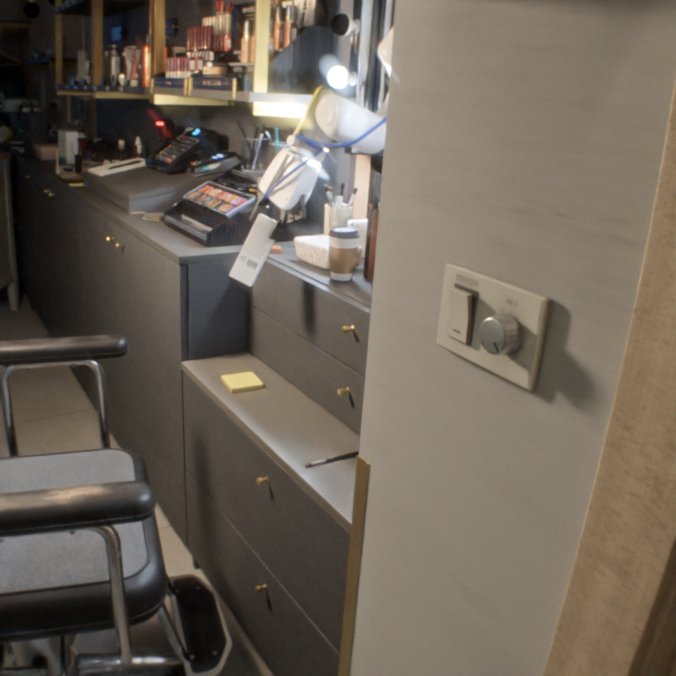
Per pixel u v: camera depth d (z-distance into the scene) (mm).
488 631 644
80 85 2859
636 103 438
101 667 1384
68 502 893
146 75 2202
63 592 1047
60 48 3285
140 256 1814
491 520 621
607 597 499
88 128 3986
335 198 1636
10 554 1108
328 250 1482
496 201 561
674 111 402
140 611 1093
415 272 663
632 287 464
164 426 1846
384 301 713
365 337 1280
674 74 411
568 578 549
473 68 558
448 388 647
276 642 1412
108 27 3343
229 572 1587
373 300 729
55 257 2882
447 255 621
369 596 824
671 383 433
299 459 1249
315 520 1177
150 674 1515
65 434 2544
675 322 425
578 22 464
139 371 1979
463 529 656
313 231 1804
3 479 1319
